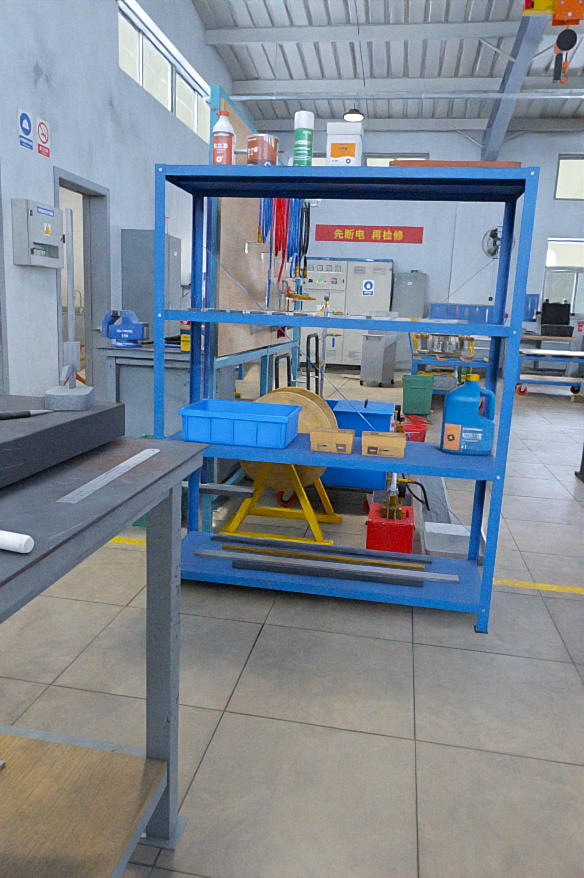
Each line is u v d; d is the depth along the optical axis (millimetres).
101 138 6171
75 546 739
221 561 2459
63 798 1140
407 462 2172
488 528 2132
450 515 3490
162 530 1161
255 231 3268
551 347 11307
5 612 673
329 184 2213
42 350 5447
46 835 1060
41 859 1014
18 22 4783
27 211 4858
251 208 3151
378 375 9373
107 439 1119
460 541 3087
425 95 8450
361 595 2257
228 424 2294
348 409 3364
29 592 651
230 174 2069
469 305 11678
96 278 6518
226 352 2907
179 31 7901
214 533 2758
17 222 4880
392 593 2246
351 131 2085
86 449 1045
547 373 11527
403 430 4139
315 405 2869
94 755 1251
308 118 2127
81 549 755
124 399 3411
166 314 2192
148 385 3373
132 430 3436
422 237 11859
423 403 6646
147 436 3268
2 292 4827
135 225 7083
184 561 2443
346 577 2341
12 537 648
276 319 2129
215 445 2301
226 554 2499
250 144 2161
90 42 5830
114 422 1141
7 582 594
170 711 1231
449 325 2037
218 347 2774
